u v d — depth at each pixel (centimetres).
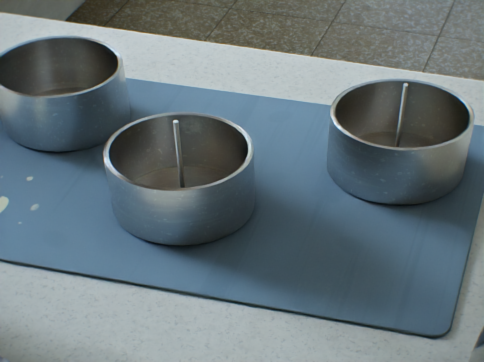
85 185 50.3
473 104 55.9
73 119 50.7
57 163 51.8
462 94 56.6
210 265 45.7
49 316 43.5
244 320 43.2
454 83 57.5
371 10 231.3
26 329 43.0
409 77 58.1
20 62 54.0
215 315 43.5
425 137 52.6
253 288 44.5
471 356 37.6
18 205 49.2
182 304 44.0
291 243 46.8
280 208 48.8
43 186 50.3
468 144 48.1
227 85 57.6
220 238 47.1
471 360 37.3
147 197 44.2
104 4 235.0
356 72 58.6
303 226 47.7
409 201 48.4
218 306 43.9
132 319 43.4
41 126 50.9
